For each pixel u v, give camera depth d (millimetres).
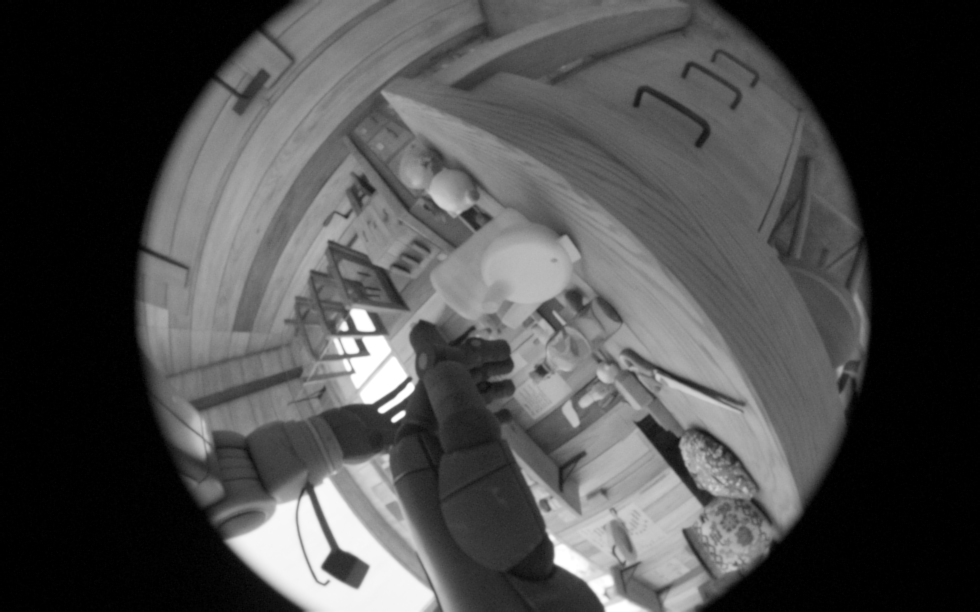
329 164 677
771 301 81
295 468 82
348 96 499
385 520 818
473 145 132
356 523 721
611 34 156
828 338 106
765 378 52
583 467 650
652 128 173
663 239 74
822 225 176
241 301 688
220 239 440
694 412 148
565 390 713
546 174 95
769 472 51
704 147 153
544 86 146
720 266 66
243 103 176
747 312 60
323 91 413
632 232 78
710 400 87
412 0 282
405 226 495
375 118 580
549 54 167
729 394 74
